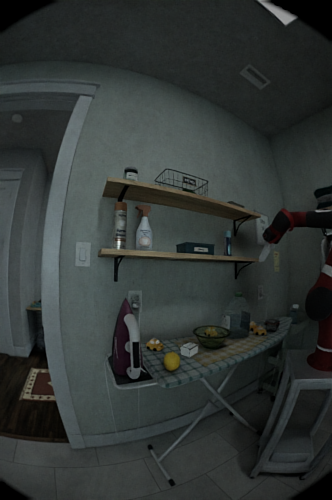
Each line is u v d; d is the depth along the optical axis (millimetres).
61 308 807
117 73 998
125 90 1021
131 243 985
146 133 1069
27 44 463
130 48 804
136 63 973
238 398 1275
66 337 801
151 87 1122
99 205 923
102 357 868
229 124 1476
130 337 515
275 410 683
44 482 295
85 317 854
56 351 752
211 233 1224
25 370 1472
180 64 984
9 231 1823
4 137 1526
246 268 1360
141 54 876
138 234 867
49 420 871
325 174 1207
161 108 1141
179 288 1090
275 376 1429
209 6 361
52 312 768
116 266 936
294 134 1455
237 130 1521
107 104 959
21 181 1911
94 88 897
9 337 1703
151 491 411
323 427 553
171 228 1094
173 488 434
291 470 302
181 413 1039
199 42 726
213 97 1348
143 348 785
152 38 713
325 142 1114
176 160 1150
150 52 859
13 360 1583
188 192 925
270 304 1499
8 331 1709
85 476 453
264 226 1499
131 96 1040
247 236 1391
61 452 594
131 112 1032
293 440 472
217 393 761
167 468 601
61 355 760
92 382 825
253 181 1512
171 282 1071
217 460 628
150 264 1023
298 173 1518
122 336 568
